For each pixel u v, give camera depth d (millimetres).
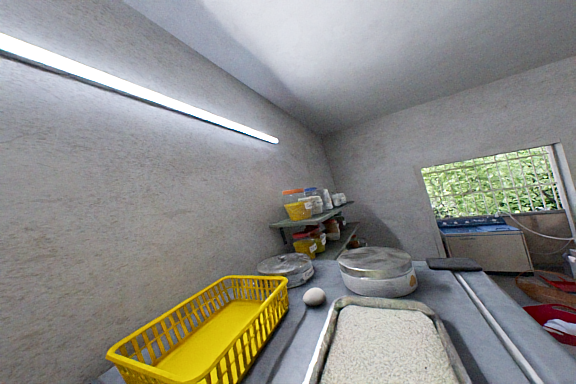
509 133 1517
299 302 448
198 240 576
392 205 1966
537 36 1044
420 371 232
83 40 453
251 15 667
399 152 1875
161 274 470
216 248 624
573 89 1346
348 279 454
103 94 460
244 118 953
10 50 336
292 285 522
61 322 324
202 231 595
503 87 1498
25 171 331
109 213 414
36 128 355
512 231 2404
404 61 1072
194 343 364
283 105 1346
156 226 487
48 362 304
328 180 2015
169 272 486
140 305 420
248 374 280
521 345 259
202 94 745
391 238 2013
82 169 395
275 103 1300
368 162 2014
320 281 537
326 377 245
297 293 491
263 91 1137
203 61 798
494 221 2747
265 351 318
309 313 400
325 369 257
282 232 979
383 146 1930
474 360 246
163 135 565
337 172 2176
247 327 285
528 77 1433
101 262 384
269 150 1089
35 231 325
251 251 759
